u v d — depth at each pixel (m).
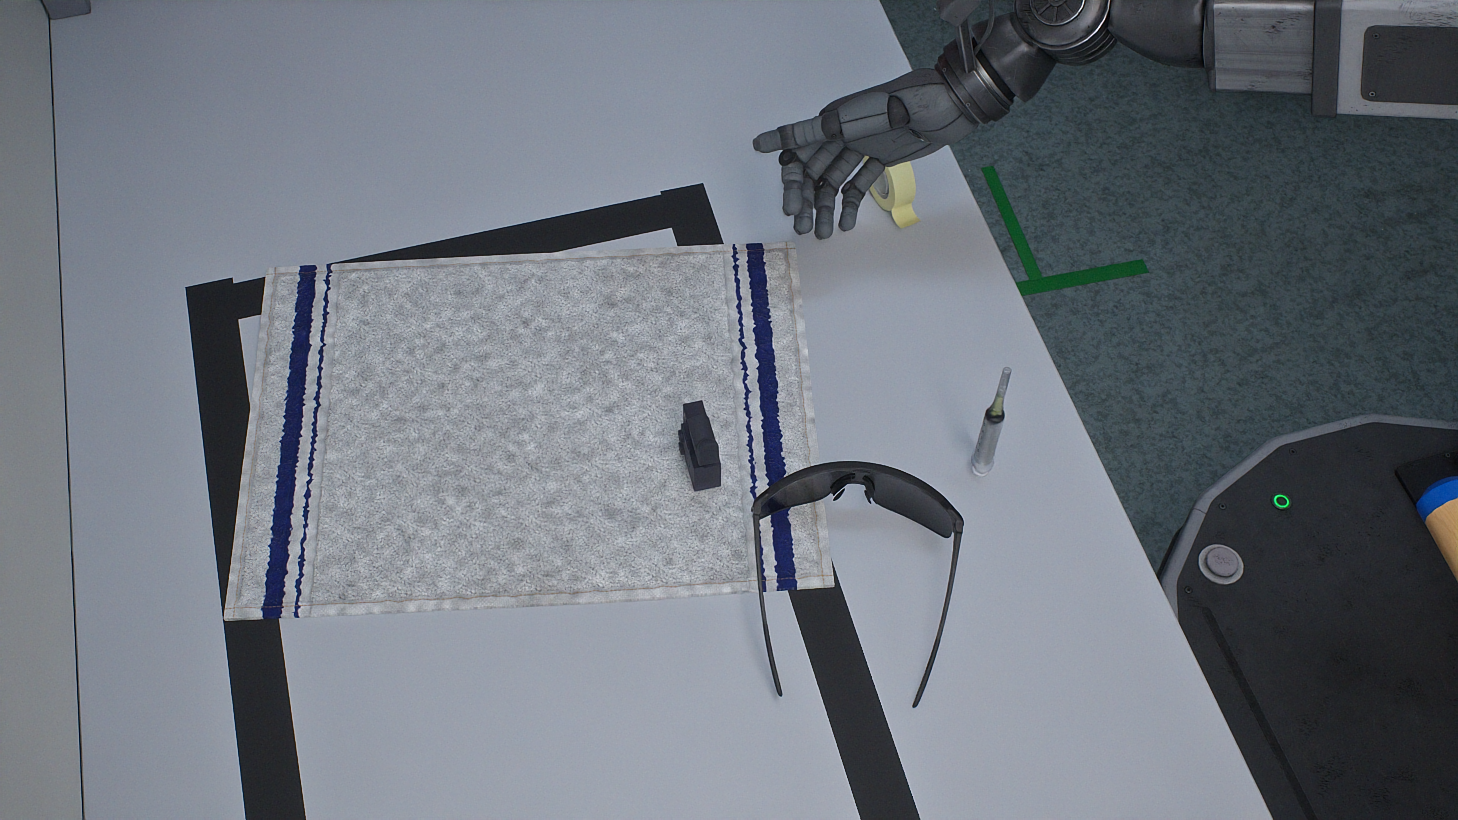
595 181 1.297
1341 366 2.099
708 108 1.345
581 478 1.129
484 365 1.186
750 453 1.142
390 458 1.138
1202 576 1.636
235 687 1.041
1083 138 2.333
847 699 1.038
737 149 1.318
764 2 1.420
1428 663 1.581
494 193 1.289
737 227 1.269
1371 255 2.208
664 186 1.294
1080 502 1.124
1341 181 2.287
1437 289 2.174
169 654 1.055
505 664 1.052
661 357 1.190
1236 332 2.131
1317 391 2.076
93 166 1.304
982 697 1.039
